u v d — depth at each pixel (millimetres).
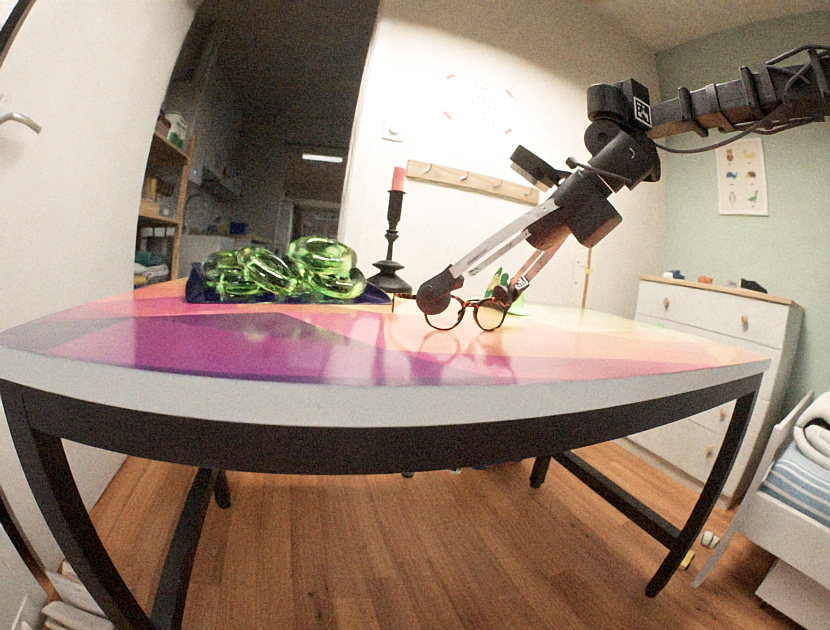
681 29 1172
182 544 474
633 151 273
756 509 475
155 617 276
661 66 1545
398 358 280
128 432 174
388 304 599
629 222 1651
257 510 913
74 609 228
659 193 1708
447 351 321
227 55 2185
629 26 1394
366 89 1150
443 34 1192
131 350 191
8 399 126
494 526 997
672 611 501
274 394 194
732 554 625
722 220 1353
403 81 1193
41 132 336
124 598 196
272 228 4113
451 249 1375
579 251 1566
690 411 364
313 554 785
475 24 1219
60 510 151
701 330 1168
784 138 838
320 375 217
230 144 3475
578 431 288
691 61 1290
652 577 605
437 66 1217
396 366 258
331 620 567
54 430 149
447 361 287
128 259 969
